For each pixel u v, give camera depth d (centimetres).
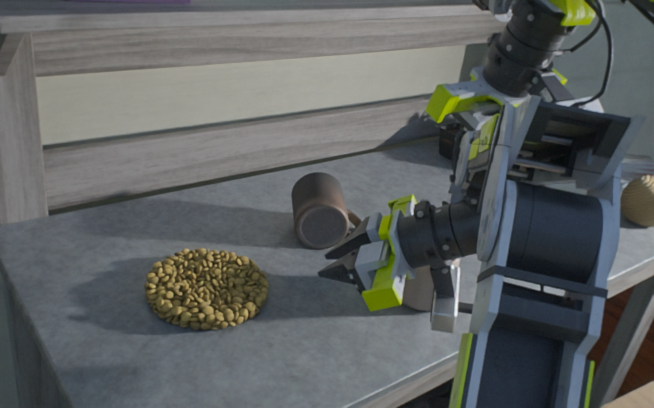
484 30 132.8
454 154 65.8
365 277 64.9
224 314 76.1
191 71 104.0
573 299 37.3
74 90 93.9
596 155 36.5
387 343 77.9
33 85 82.4
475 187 60.4
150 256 86.7
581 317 33.9
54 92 92.3
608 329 172.1
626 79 194.5
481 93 65.7
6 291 95.0
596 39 173.4
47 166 89.7
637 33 185.2
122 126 100.9
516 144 37.0
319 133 118.0
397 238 65.5
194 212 98.2
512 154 37.7
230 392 67.7
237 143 107.6
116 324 74.4
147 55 90.9
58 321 73.5
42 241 86.4
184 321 74.5
